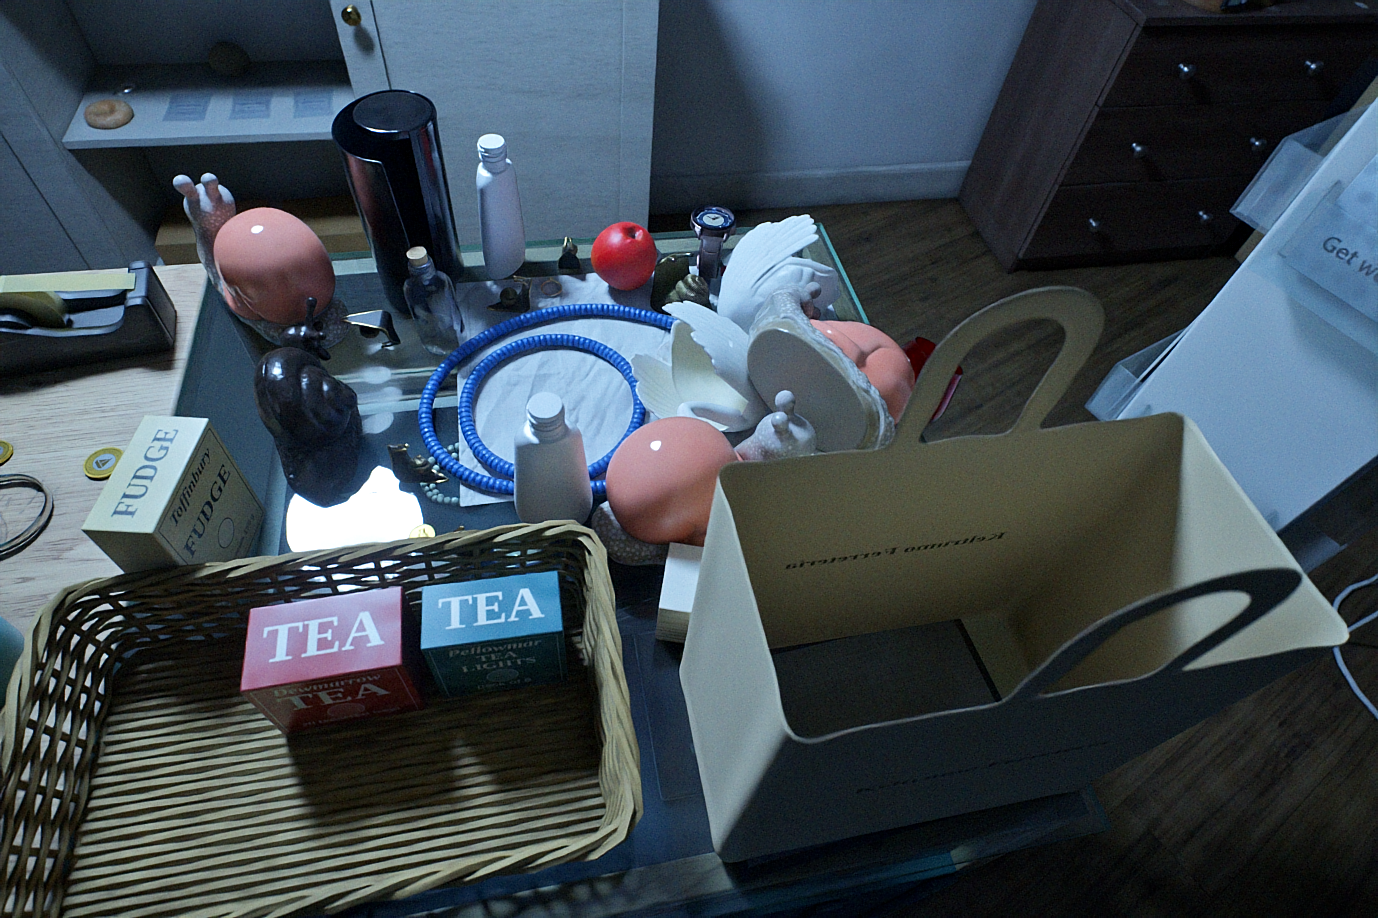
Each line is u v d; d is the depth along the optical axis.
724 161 2.258
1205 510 0.389
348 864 0.445
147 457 0.479
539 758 0.488
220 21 1.719
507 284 0.758
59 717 0.448
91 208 1.648
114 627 0.490
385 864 0.447
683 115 2.119
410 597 0.534
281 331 0.666
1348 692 1.560
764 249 0.688
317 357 0.651
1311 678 1.573
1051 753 0.394
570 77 1.628
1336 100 2.519
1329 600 1.688
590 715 0.509
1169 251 2.370
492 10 1.496
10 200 1.604
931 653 0.554
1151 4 1.729
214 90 1.711
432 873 0.390
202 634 0.510
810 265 0.676
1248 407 0.598
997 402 1.972
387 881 0.385
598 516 0.572
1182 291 2.301
